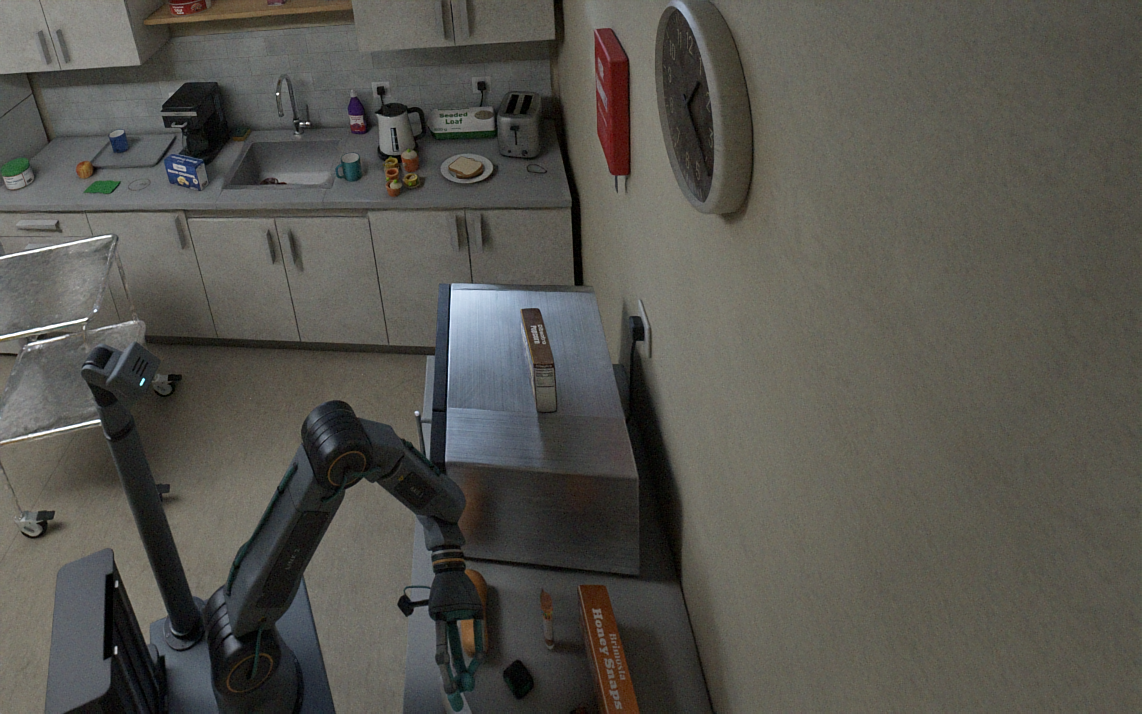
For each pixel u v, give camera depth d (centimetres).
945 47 41.4
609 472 124.5
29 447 283.3
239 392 293.6
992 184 38.4
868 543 56.1
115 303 314.0
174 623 130.1
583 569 135.2
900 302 48.5
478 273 268.7
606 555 131.2
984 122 38.6
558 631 126.3
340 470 108.3
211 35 320.4
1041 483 36.6
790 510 72.4
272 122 330.6
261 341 313.9
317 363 302.1
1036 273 35.7
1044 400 35.9
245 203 275.3
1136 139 29.5
